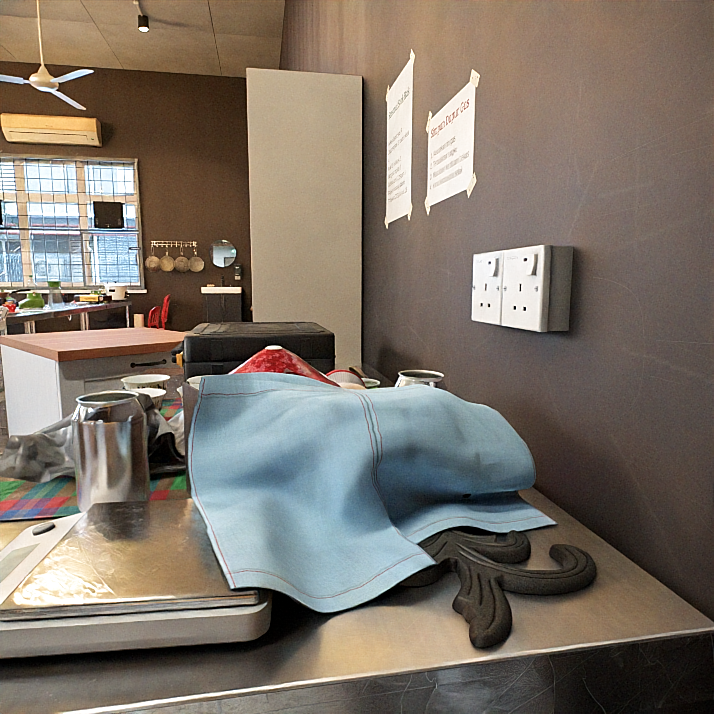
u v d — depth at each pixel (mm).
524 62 606
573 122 515
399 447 468
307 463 470
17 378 1675
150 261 7016
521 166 619
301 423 477
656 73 407
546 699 328
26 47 6108
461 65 791
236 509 434
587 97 492
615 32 452
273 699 295
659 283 409
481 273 658
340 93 1497
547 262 517
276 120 1477
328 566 416
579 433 518
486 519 494
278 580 350
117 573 348
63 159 6709
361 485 456
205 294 6894
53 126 6479
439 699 314
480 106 728
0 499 548
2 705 282
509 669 320
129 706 282
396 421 477
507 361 666
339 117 1506
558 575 390
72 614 316
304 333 1100
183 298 7239
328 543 450
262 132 1474
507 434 533
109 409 485
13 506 530
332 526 460
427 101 952
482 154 725
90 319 7063
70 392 1419
